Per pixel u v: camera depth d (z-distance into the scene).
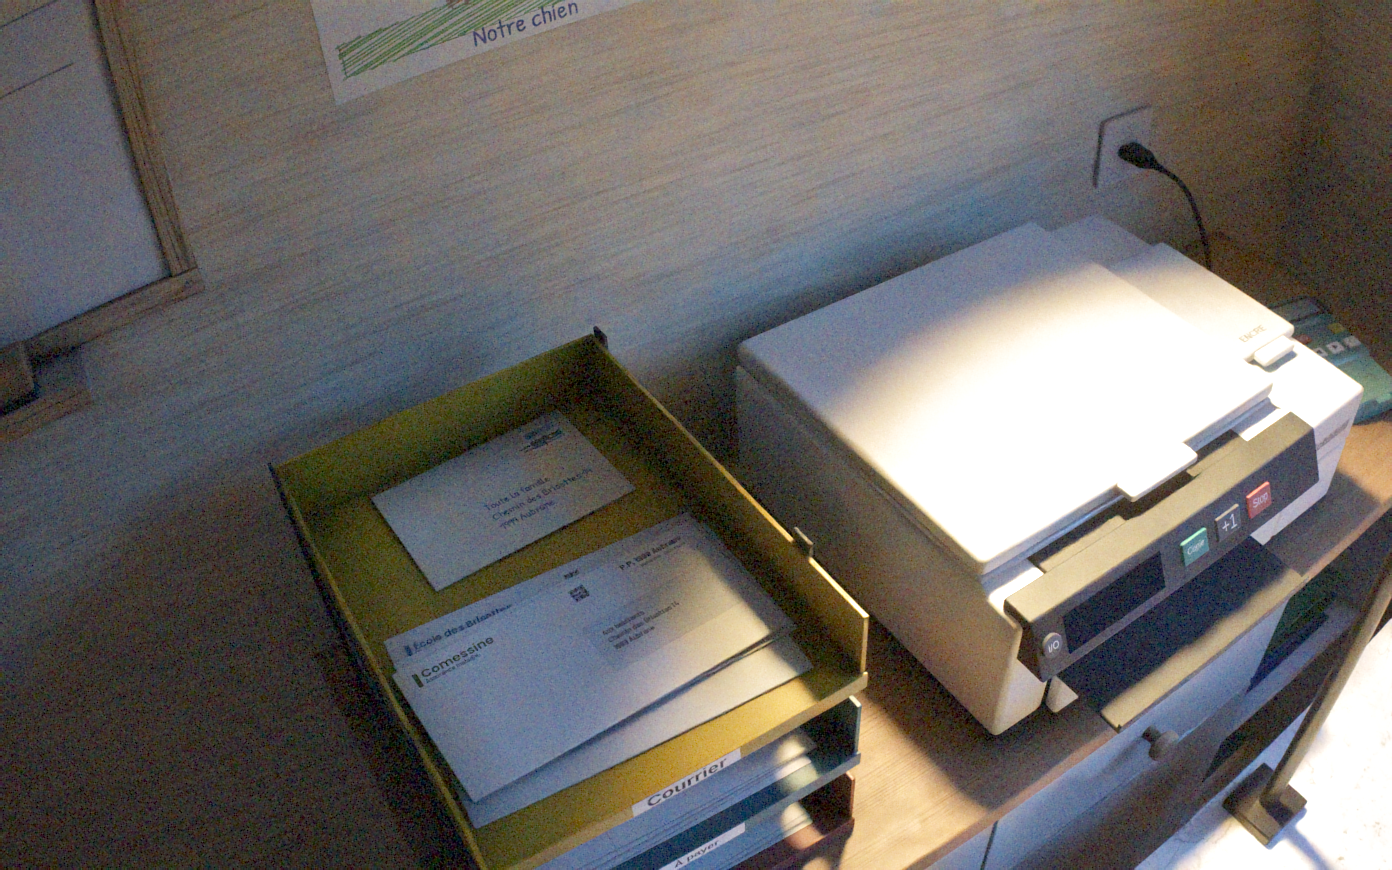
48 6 0.584
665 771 0.671
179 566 0.888
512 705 0.701
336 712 1.080
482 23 0.782
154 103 0.678
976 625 0.838
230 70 0.698
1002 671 0.831
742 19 0.902
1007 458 0.880
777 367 0.974
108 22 0.612
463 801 0.657
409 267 0.864
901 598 0.923
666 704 0.705
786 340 1.001
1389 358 1.229
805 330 1.011
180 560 0.885
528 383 0.891
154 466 0.826
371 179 0.805
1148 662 0.863
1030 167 1.199
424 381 0.931
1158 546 0.835
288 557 0.948
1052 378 0.948
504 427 0.902
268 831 1.118
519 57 0.816
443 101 0.802
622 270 0.981
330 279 0.831
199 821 1.054
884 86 1.024
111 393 0.773
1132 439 0.889
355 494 0.856
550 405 0.916
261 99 0.723
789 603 0.764
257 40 0.697
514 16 0.793
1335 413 0.944
